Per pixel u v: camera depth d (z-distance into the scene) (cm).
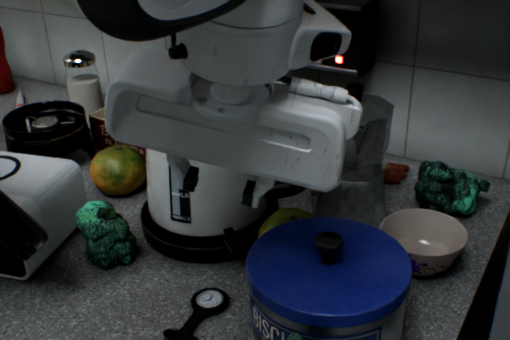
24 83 133.3
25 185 75.5
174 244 76.8
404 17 89.0
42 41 128.4
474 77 87.9
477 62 86.7
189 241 76.4
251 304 62.1
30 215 72.0
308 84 47.2
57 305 70.4
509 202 86.8
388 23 90.6
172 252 76.8
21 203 72.0
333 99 47.2
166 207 75.6
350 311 55.2
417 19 88.2
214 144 51.2
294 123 48.0
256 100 49.2
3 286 73.6
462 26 85.5
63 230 79.1
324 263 61.1
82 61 105.2
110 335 66.1
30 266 73.1
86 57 105.8
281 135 49.4
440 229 75.8
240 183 74.2
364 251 62.8
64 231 79.3
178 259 76.9
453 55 88.0
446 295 70.2
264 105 47.7
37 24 126.9
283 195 78.8
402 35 90.3
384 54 93.0
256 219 78.2
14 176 77.6
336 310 55.3
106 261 74.8
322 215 82.4
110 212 71.9
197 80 50.3
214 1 35.6
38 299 71.4
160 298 71.1
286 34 42.7
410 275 59.3
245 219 76.5
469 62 87.3
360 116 47.9
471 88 88.8
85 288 73.0
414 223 76.9
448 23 86.3
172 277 74.3
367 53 90.7
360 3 88.0
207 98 48.7
